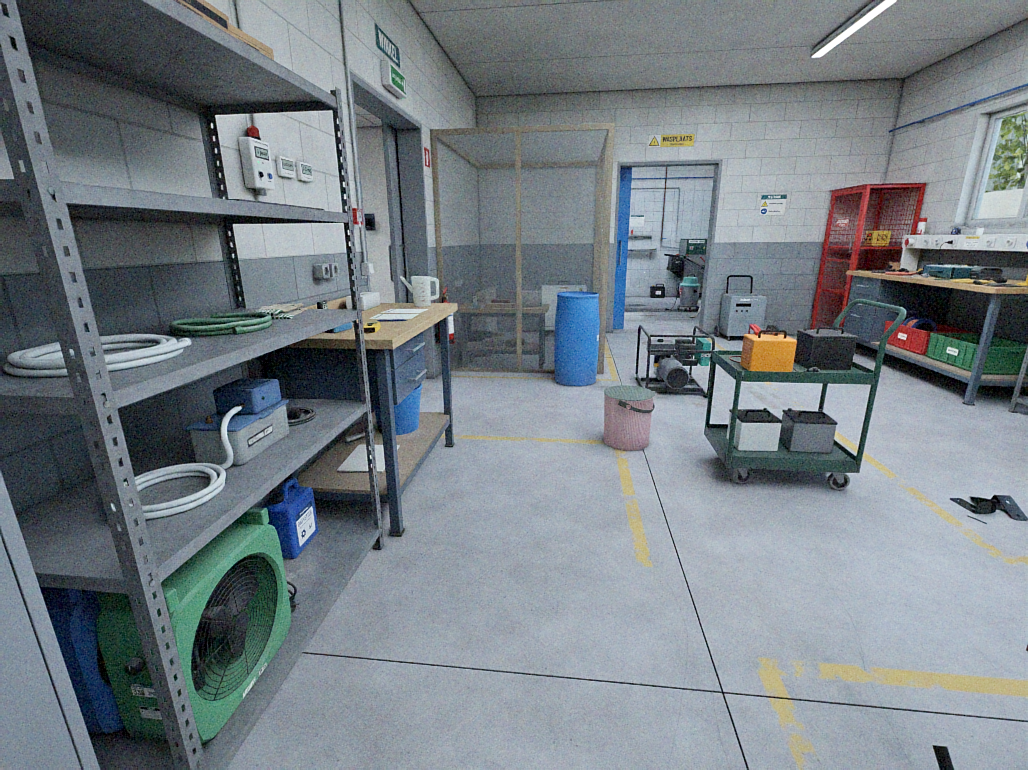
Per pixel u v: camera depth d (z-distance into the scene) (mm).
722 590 1824
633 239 10564
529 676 1473
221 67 1311
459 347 5648
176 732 1013
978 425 3381
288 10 2166
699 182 10102
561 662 1520
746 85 5796
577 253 6558
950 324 4822
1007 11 3945
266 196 2044
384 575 1922
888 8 3875
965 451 2977
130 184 1418
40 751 811
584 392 4180
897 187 5254
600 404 3875
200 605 1111
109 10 983
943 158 4969
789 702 1383
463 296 5789
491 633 1634
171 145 1558
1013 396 3608
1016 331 4105
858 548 2062
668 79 5569
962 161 4724
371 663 1523
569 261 6599
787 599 1776
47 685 820
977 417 3529
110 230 1360
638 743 1275
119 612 1059
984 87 4490
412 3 3725
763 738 1285
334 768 1221
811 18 4041
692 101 5907
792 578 1885
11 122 694
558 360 4374
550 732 1305
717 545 2090
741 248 6300
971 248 4344
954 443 3092
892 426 3377
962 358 3973
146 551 917
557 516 2319
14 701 771
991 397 3960
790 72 5367
